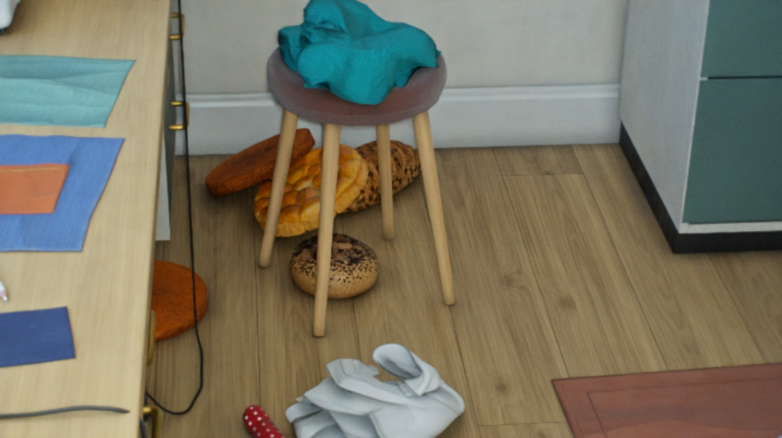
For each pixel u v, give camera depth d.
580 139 3.507
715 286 2.990
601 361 2.762
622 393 2.666
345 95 2.590
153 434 1.850
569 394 2.661
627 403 2.641
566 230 3.169
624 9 3.377
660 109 3.116
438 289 2.963
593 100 3.461
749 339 2.832
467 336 2.825
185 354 2.759
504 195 3.294
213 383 2.684
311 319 2.865
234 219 3.185
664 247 3.116
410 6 3.326
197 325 2.841
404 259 3.058
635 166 3.371
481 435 2.569
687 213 2.989
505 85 3.440
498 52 3.399
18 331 1.452
